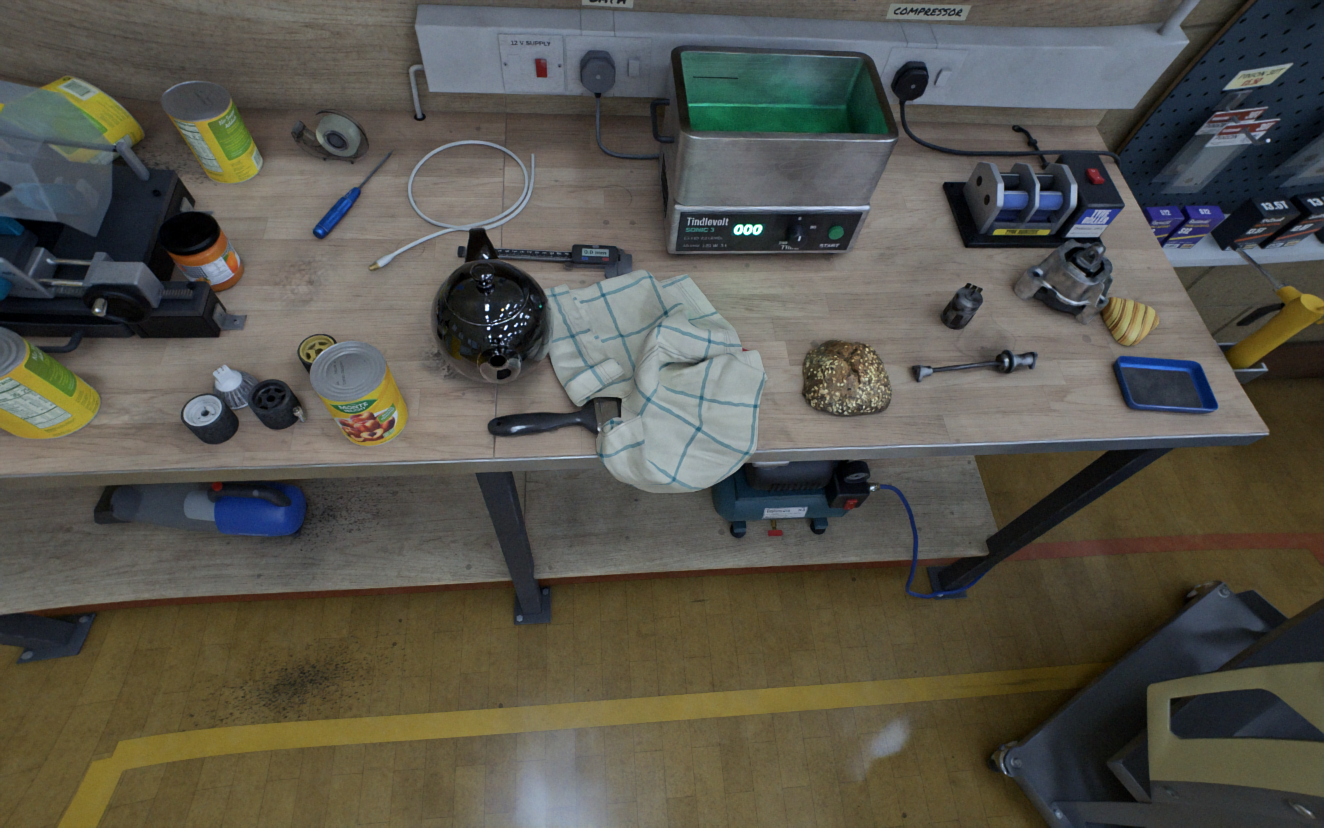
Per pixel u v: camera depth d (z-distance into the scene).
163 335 0.858
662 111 1.135
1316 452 1.992
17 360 0.722
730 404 0.886
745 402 0.887
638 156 1.086
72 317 0.863
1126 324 0.984
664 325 0.865
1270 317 1.852
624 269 0.974
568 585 1.627
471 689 1.502
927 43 1.014
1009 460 1.895
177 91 0.928
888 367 0.940
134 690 1.447
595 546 1.420
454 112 1.105
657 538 1.439
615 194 1.051
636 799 1.429
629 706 1.512
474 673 1.518
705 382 0.875
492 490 0.990
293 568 1.347
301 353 0.827
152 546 1.343
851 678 1.582
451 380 0.872
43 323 0.830
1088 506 1.848
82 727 1.415
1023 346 0.978
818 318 0.971
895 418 0.902
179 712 1.433
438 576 1.364
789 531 1.473
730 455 0.859
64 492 1.381
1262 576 1.795
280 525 1.305
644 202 1.048
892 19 1.030
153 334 0.855
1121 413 0.937
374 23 0.974
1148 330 0.988
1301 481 1.942
